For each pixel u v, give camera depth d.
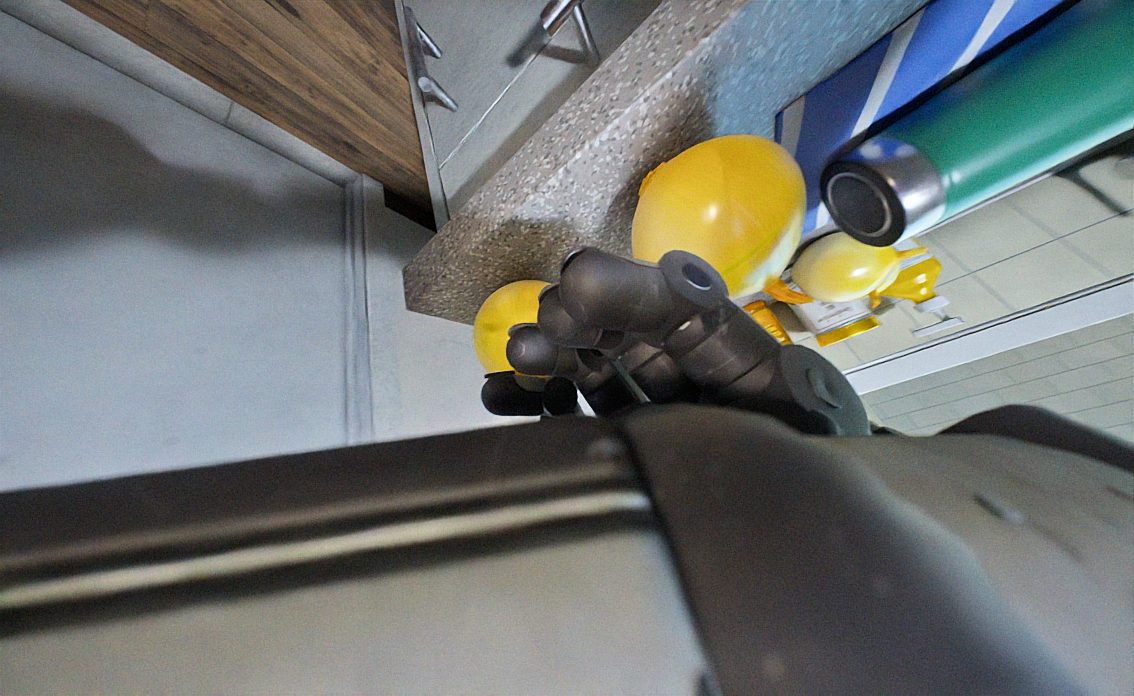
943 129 0.151
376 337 0.655
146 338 0.432
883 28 0.126
